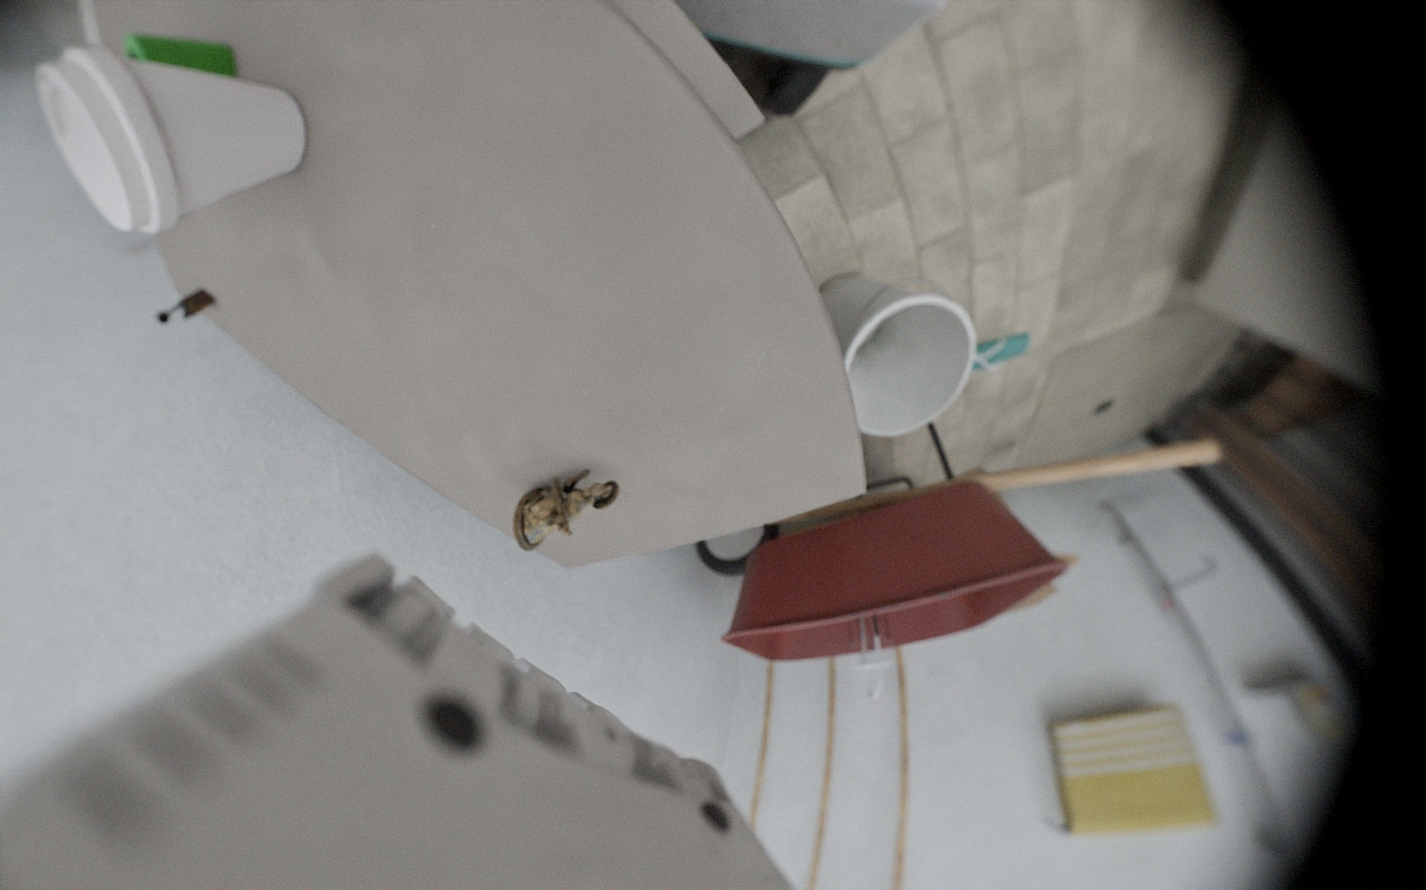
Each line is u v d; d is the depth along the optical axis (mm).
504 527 494
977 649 464
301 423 352
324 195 98
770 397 200
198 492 203
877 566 394
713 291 149
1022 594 215
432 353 228
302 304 179
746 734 1000
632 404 241
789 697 975
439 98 62
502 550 594
